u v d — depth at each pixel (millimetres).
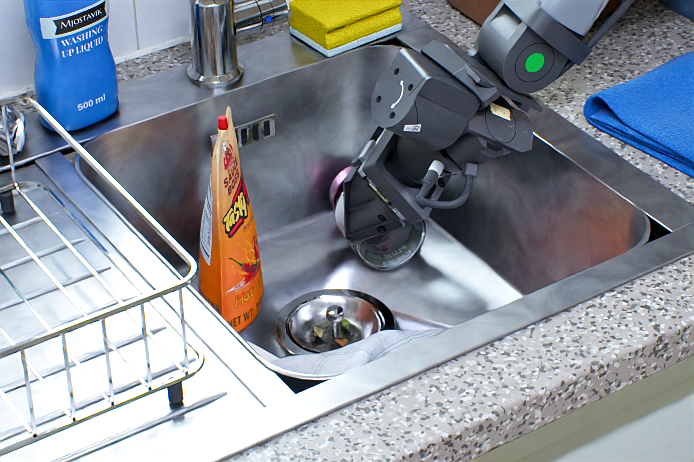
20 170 1541
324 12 1684
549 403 1297
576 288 1379
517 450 1373
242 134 1652
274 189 1718
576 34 1486
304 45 1703
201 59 1633
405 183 1579
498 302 1646
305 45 1703
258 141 1680
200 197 1671
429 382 1295
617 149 1550
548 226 1588
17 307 1380
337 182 1725
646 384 1427
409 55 1475
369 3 1697
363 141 1752
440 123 1469
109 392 1242
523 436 1368
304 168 1727
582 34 1478
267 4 1641
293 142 1704
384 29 1711
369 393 1281
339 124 1727
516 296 1653
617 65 1670
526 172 1593
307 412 1264
